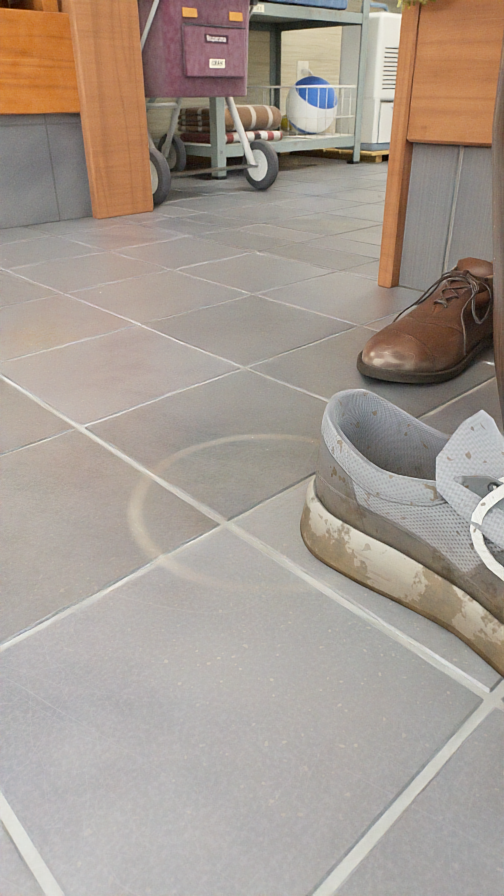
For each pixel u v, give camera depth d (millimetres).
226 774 280
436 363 638
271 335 777
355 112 2479
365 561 375
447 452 322
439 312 673
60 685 322
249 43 2560
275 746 291
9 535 430
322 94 2354
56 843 254
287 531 433
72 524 441
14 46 1249
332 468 379
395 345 632
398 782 276
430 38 784
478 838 255
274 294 932
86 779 278
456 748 292
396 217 904
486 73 751
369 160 2599
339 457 369
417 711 307
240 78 1687
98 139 1410
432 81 801
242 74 1669
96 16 1315
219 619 361
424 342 639
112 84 1388
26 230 1369
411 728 299
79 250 1195
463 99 780
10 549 417
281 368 685
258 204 1668
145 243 1246
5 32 1229
